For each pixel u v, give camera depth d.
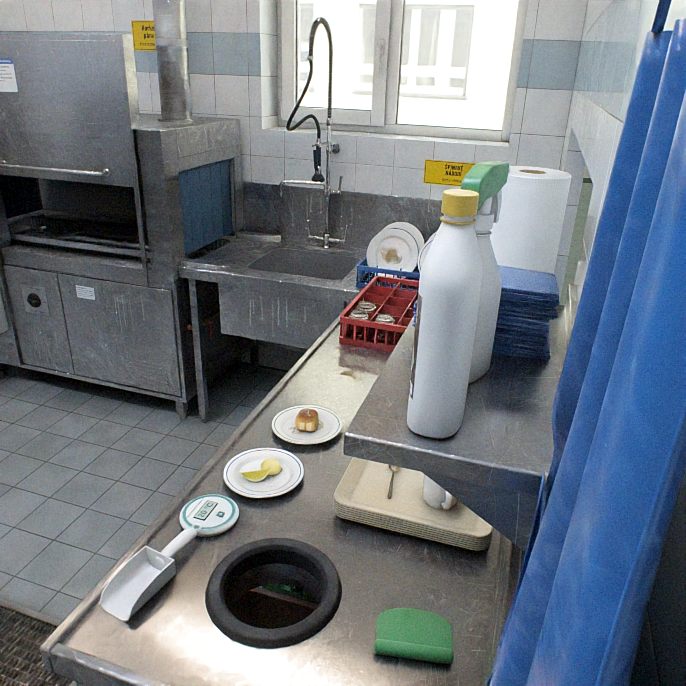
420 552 1.210
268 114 3.241
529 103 2.749
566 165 2.258
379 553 1.204
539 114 2.754
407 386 0.750
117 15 3.196
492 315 0.743
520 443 0.642
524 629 0.378
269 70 3.166
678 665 0.247
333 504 1.290
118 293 2.932
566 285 2.434
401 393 0.733
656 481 0.187
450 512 1.269
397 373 0.781
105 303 2.983
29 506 2.549
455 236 0.576
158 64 2.801
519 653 0.388
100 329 3.061
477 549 1.195
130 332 3.006
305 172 3.217
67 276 2.992
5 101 2.673
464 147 2.915
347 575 1.149
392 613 1.065
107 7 3.195
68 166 2.704
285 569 1.220
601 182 0.867
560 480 0.315
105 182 2.676
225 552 1.192
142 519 2.505
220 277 2.760
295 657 0.983
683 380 0.175
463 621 1.059
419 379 0.622
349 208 3.172
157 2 2.675
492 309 0.738
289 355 3.714
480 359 0.755
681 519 0.277
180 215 2.764
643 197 0.238
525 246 0.895
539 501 0.471
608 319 0.264
